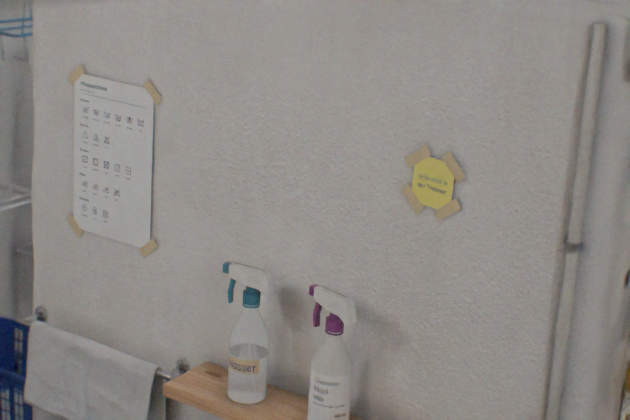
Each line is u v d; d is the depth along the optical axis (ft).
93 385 7.766
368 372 6.844
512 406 6.390
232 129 7.078
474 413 6.523
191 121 7.238
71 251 8.011
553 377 6.121
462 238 6.359
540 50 5.922
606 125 5.812
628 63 5.731
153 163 7.470
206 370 7.359
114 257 7.798
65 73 7.731
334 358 6.565
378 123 6.522
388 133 6.498
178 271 7.504
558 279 6.110
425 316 6.569
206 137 7.193
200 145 7.235
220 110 7.102
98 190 7.749
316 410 6.639
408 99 6.382
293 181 6.899
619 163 5.870
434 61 6.263
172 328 7.633
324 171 6.763
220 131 7.127
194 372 7.318
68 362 7.908
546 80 5.939
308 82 6.718
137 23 7.326
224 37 6.983
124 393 7.664
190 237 7.409
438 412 6.645
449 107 6.261
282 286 7.088
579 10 5.759
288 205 6.952
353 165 6.643
